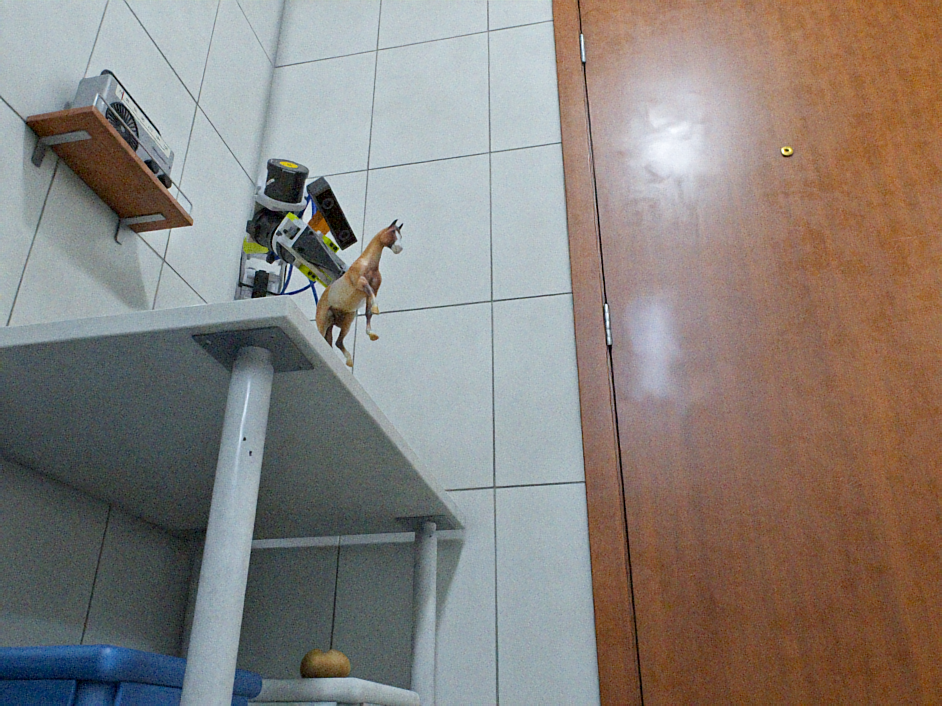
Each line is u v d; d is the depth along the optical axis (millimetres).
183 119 1621
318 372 816
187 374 820
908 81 1669
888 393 1381
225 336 738
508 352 1574
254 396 733
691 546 1334
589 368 1508
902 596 1234
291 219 1082
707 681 1237
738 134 1699
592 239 1639
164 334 741
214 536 671
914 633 1208
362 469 1102
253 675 845
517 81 1905
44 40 1223
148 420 936
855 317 1457
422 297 1677
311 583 1443
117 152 1222
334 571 1444
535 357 1556
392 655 1355
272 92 2069
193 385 845
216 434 978
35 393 865
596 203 1739
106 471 1110
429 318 1650
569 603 1333
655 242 1619
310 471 1110
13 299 1111
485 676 1308
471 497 1454
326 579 1440
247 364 745
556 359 1545
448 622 1360
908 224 1520
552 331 1575
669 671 1255
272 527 1394
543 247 1670
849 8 1793
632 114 1785
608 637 1284
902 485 1308
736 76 1772
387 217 1796
